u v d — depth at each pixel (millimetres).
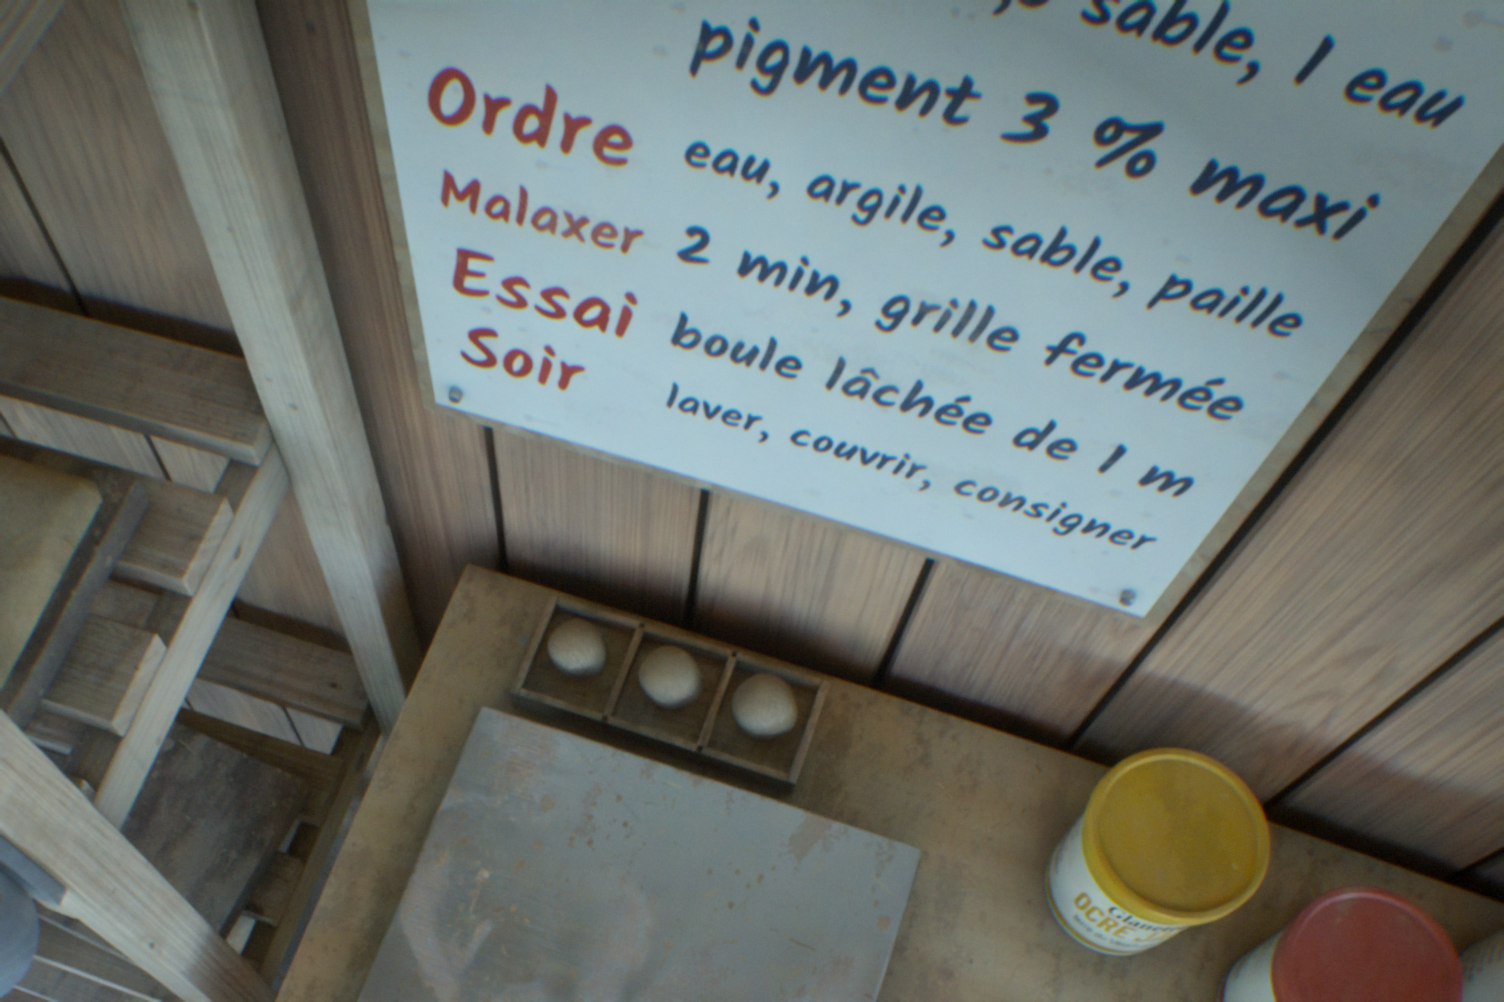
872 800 831
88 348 748
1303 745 761
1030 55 413
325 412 709
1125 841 716
